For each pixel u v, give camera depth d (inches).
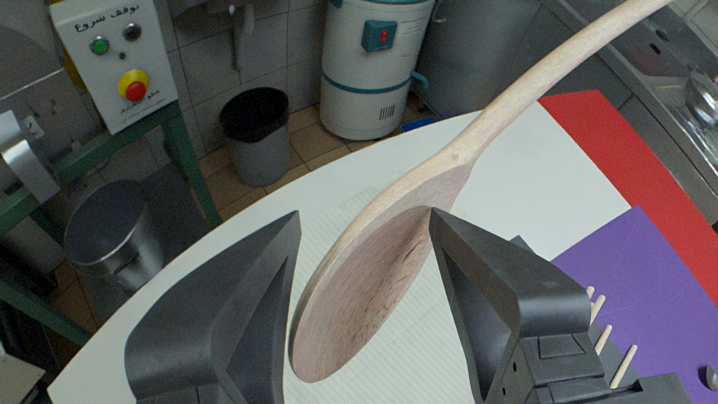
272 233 2.50
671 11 37.51
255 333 2.62
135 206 14.80
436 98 43.90
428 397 14.17
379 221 3.44
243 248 2.15
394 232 4.14
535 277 3.24
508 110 3.87
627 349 21.54
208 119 21.44
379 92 34.29
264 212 10.30
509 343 3.21
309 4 20.03
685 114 35.69
